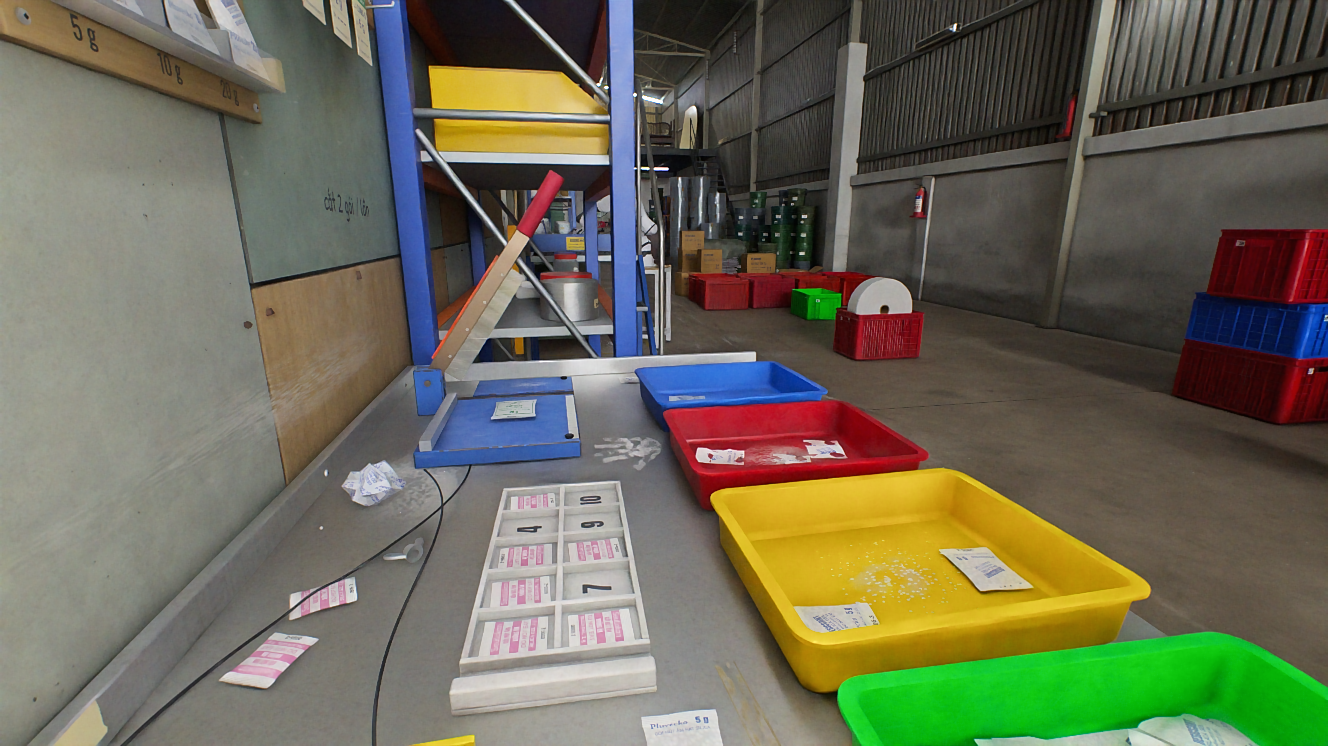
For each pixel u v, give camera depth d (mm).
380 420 840
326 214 717
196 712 344
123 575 361
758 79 14434
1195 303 3599
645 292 2878
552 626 412
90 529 337
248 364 519
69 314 330
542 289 1126
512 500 595
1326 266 3052
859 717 281
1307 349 3104
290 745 322
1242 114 4424
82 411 336
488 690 340
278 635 405
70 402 328
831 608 424
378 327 907
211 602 421
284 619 425
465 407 845
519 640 392
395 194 1019
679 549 516
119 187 373
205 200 466
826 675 347
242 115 507
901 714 305
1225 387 3468
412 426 831
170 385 413
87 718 308
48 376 314
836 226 10374
